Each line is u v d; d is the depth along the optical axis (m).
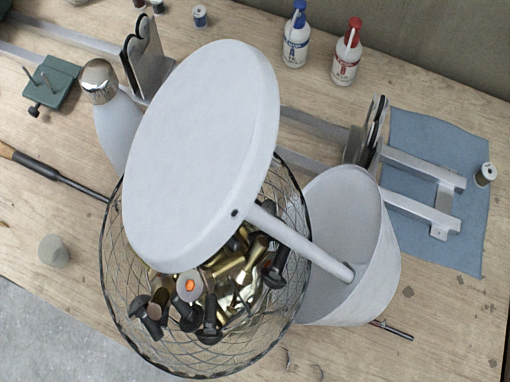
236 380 0.571
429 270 0.622
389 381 0.565
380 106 0.561
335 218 0.523
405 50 0.754
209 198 0.292
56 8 0.836
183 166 0.327
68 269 0.632
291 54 0.730
